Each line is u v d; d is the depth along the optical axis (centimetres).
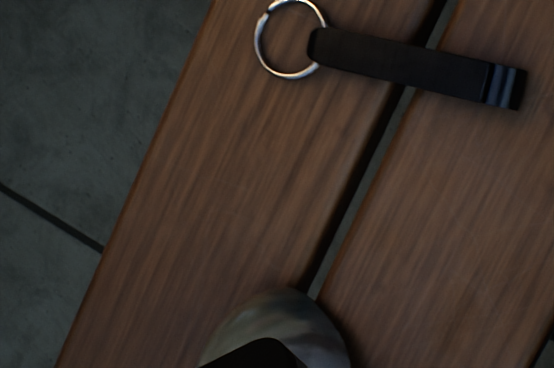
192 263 37.9
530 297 33.7
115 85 122.7
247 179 37.0
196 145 37.7
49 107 126.0
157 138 38.3
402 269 35.1
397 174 35.1
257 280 37.0
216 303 37.6
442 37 34.5
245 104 37.0
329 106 35.9
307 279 37.1
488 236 34.1
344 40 34.5
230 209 37.3
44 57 126.0
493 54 33.9
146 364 38.7
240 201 37.1
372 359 35.6
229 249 37.3
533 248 33.6
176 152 38.0
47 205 126.5
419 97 34.8
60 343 126.4
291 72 36.3
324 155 36.0
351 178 36.1
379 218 35.4
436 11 35.4
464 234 34.4
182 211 38.0
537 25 33.3
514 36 33.6
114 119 122.9
